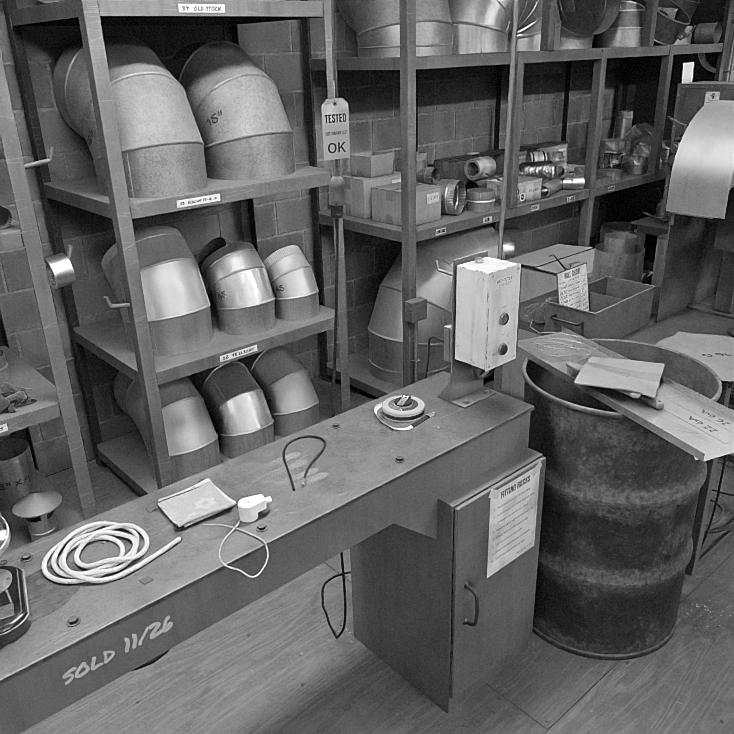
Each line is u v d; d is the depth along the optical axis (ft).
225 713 7.194
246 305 10.146
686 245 9.286
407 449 6.123
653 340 8.787
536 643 7.910
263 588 5.171
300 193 13.053
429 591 6.750
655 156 15.706
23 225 7.640
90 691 4.439
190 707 7.273
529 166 13.799
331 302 14.255
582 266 9.125
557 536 7.374
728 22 16.074
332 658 7.803
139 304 8.756
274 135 9.589
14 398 8.250
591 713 7.064
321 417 12.223
